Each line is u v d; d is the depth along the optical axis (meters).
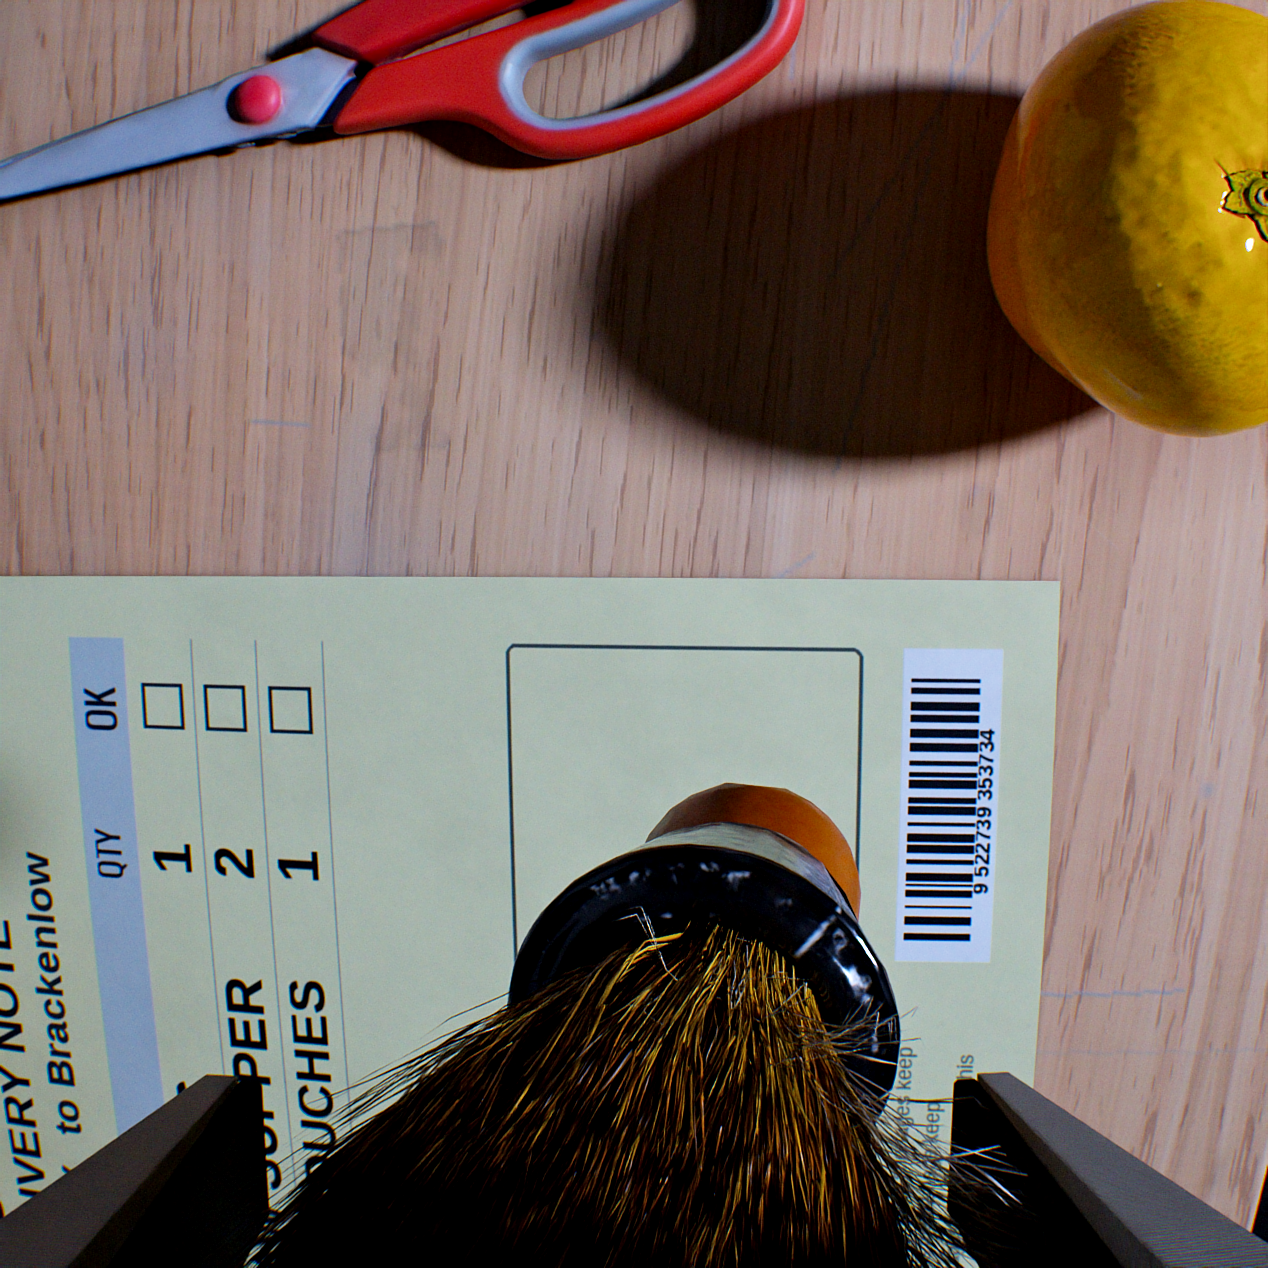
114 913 0.307
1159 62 0.197
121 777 0.302
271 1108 0.309
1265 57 0.194
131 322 0.290
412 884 0.297
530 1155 0.073
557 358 0.280
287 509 0.291
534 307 0.279
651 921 0.122
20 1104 0.318
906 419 0.273
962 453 0.272
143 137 0.276
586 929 0.122
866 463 0.275
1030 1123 0.089
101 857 0.306
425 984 0.299
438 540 0.287
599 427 0.280
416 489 0.287
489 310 0.280
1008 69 0.261
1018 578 0.274
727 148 0.270
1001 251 0.224
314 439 0.288
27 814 0.307
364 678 0.292
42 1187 0.321
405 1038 0.302
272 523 0.291
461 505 0.286
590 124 0.262
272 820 0.299
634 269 0.275
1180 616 0.271
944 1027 0.287
